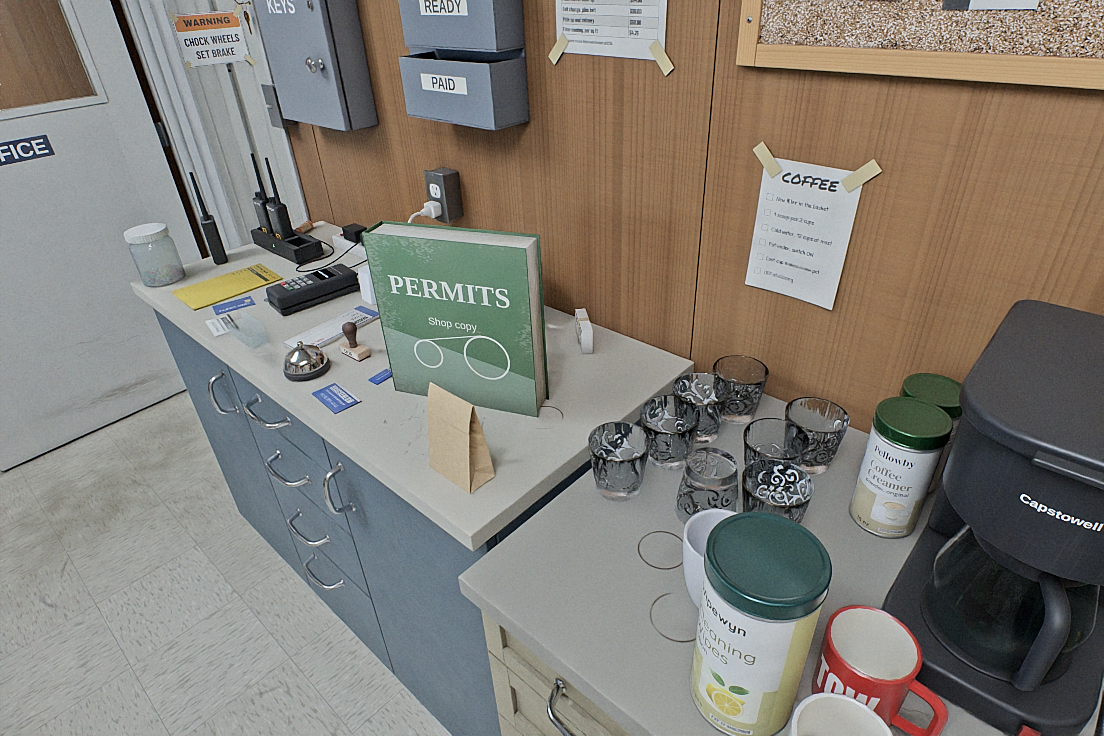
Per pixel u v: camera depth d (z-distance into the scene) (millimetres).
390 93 1455
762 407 1063
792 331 1012
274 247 1699
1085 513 473
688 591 740
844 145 842
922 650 641
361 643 1752
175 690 1660
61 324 2422
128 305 2575
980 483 536
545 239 1310
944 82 738
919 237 827
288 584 1933
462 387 1076
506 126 1163
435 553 1026
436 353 1057
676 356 1191
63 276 2377
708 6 886
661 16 935
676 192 1050
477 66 1109
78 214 2349
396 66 1400
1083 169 686
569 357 1206
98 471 2425
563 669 703
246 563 2010
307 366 1170
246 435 1558
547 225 1289
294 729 1560
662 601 755
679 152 1014
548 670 814
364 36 1431
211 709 1612
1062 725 576
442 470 939
